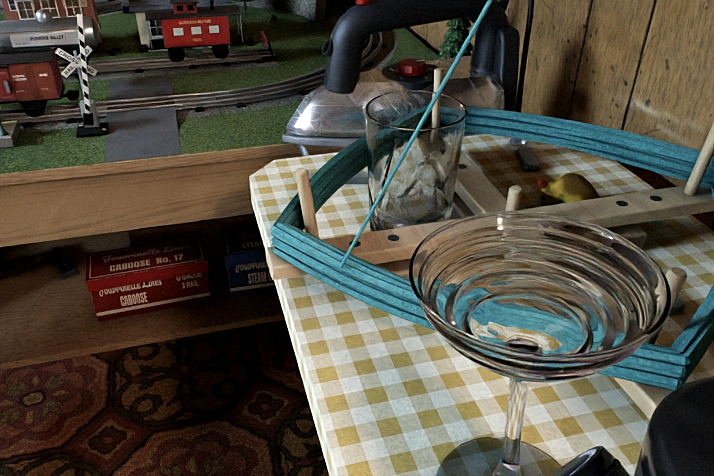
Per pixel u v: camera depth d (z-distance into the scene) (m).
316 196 0.506
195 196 0.867
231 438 1.450
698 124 0.617
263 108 0.947
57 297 1.523
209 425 1.480
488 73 0.728
